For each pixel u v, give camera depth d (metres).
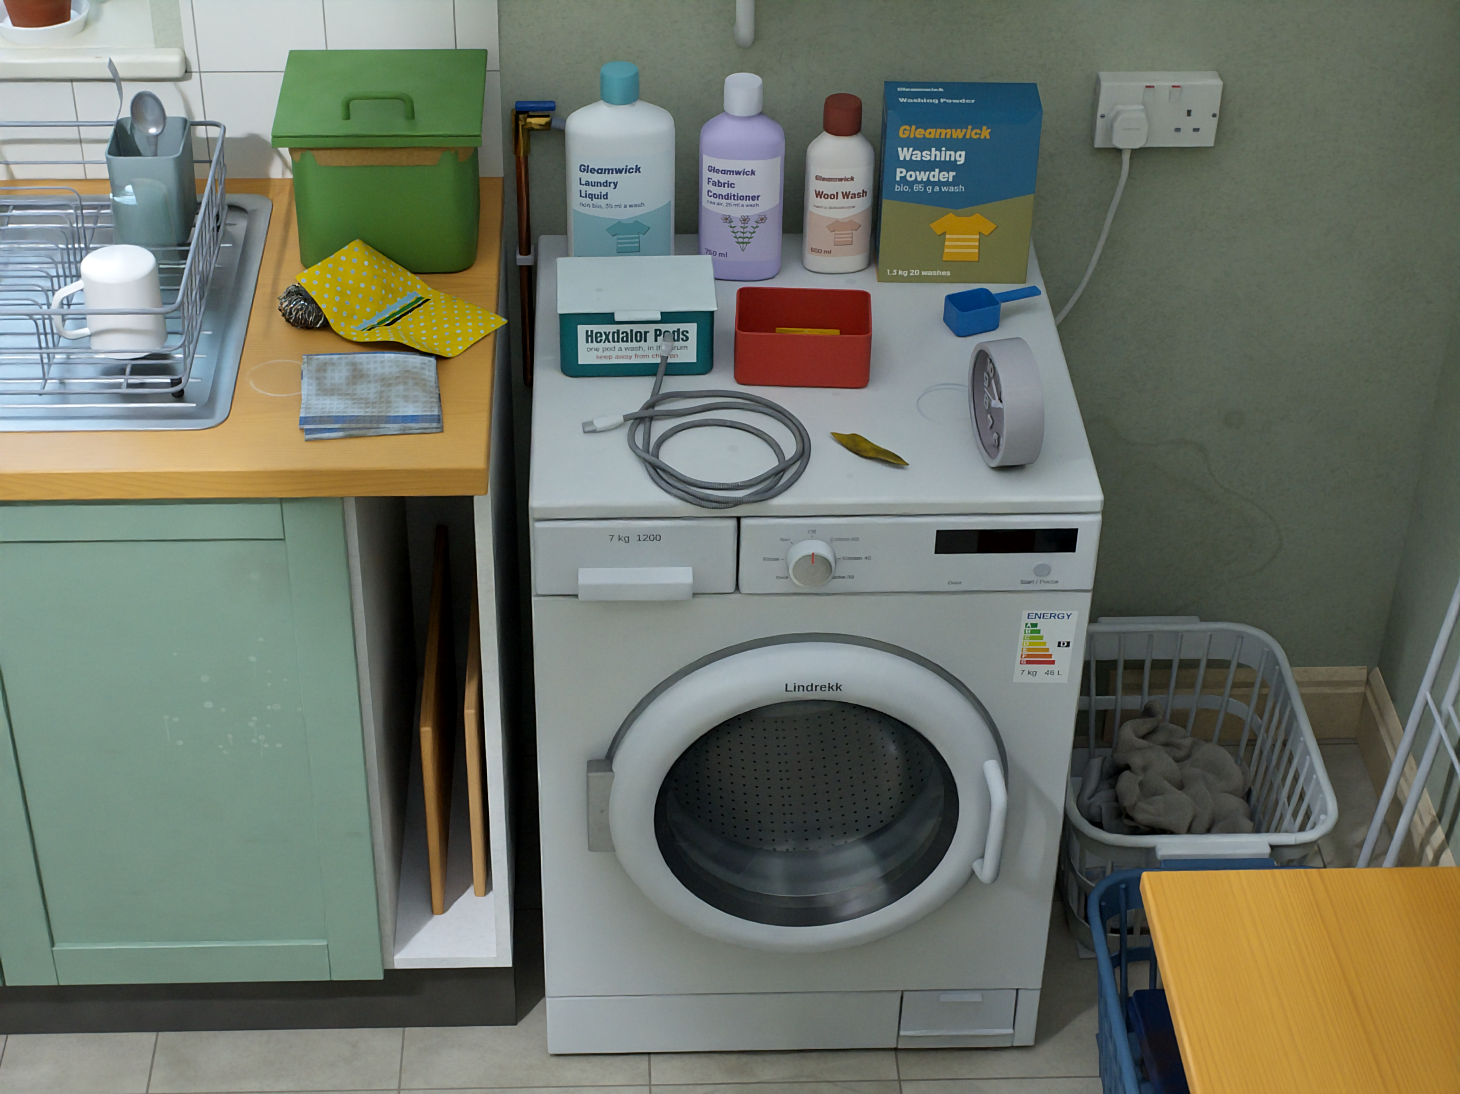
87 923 2.979
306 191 2.823
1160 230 3.162
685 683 2.760
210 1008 3.149
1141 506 3.411
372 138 2.768
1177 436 3.346
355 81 2.863
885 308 2.956
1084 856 3.200
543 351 2.872
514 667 3.242
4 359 2.748
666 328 2.793
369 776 2.877
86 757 2.830
